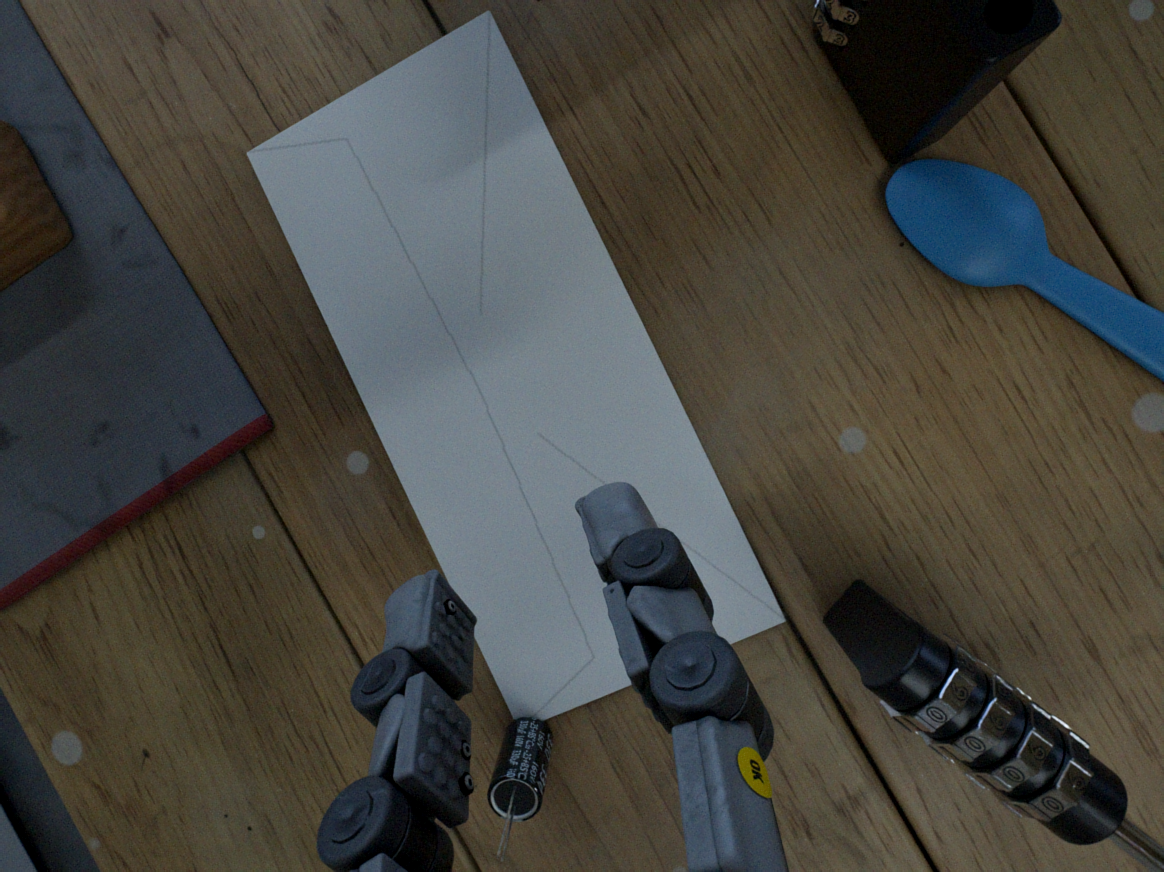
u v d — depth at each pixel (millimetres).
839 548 219
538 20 225
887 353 214
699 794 75
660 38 220
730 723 84
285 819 251
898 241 212
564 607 230
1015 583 211
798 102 214
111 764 260
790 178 216
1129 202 202
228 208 243
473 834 240
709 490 221
